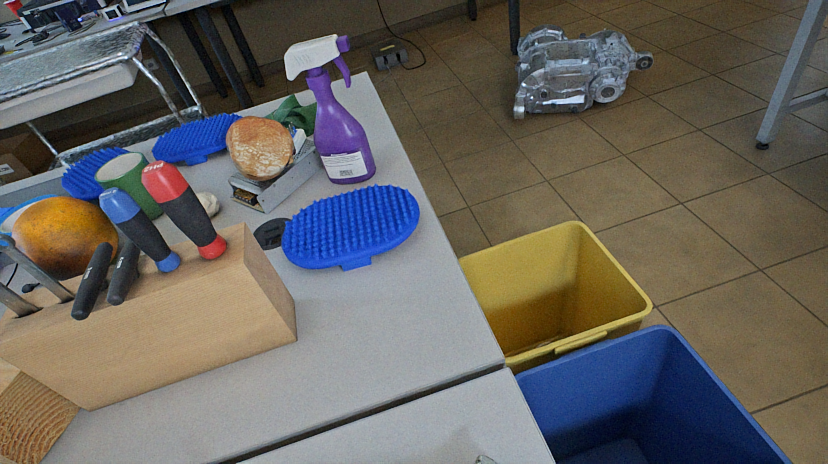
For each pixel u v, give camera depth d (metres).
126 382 0.495
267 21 2.951
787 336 1.140
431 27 3.192
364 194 0.651
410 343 0.490
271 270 0.512
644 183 1.636
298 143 0.758
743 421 0.664
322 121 0.656
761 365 1.103
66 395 0.484
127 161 0.769
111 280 0.415
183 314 0.451
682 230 1.448
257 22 2.940
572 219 1.582
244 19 2.910
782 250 1.321
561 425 0.927
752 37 2.207
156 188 0.375
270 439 0.444
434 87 2.520
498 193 1.762
